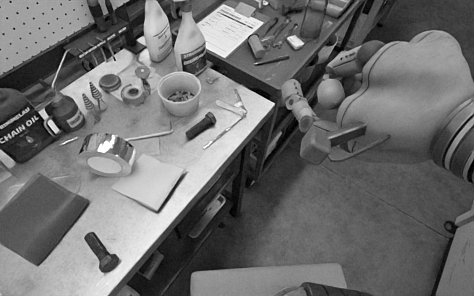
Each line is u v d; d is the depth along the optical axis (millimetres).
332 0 1261
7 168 727
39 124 733
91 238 631
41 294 594
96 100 878
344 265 1497
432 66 215
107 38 818
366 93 241
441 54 217
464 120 201
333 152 1871
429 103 218
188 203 705
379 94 233
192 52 861
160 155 776
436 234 1595
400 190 1733
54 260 629
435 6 2772
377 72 229
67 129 798
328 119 2019
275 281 605
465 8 2761
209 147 793
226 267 1480
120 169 710
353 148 279
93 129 819
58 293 595
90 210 690
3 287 600
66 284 604
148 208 695
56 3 718
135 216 684
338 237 1574
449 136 207
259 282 603
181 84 882
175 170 717
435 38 231
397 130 226
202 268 1475
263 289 596
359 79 311
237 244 1543
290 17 1212
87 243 631
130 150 689
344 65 274
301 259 1508
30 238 638
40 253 624
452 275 1305
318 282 606
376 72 229
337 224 1613
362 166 1818
